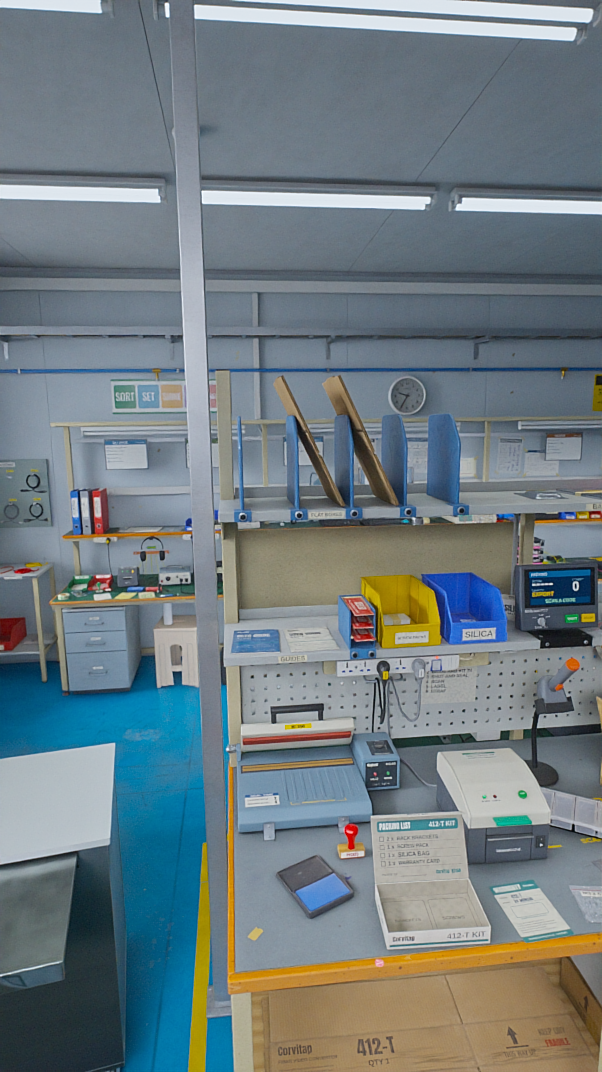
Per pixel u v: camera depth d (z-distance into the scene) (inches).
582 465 201.39
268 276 180.02
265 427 182.96
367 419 173.35
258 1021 67.61
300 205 118.43
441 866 50.51
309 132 95.78
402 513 56.28
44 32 70.88
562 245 158.26
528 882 51.64
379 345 187.15
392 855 50.56
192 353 62.18
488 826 53.19
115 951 64.13
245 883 52.04
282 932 46.93
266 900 50.13
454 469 57.80
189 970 81.69
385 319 186.00
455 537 71.77
